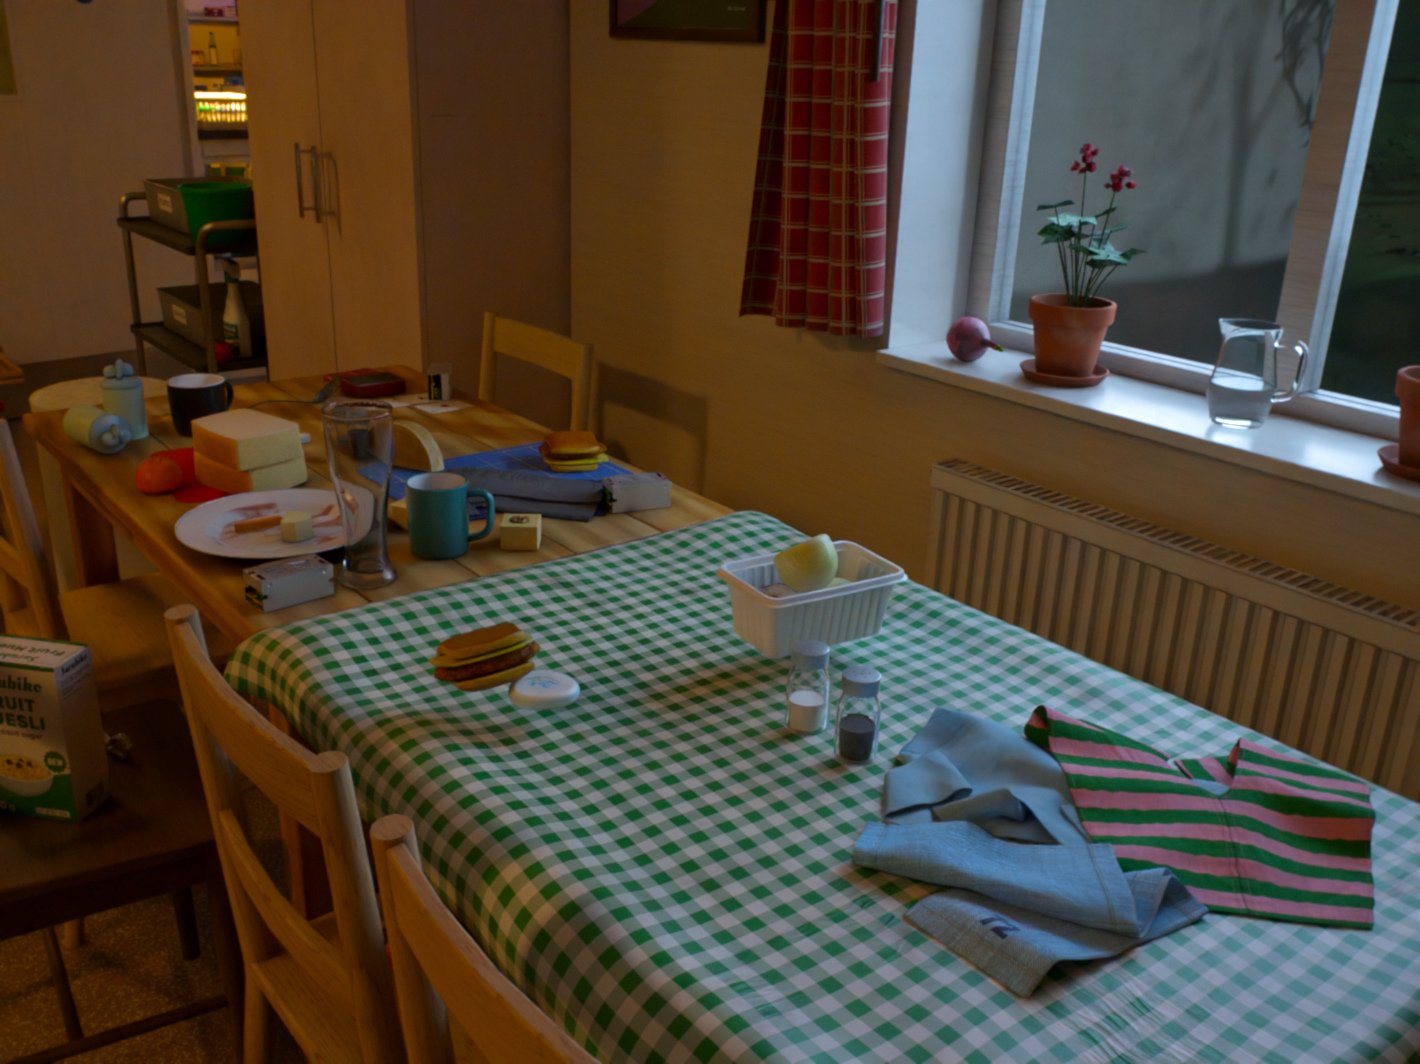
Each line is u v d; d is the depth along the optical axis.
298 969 1.376
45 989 1.982
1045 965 0.945
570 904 1.009
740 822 1.141
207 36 10.806
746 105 2.378
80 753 1.600
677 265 2.631
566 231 2.899
